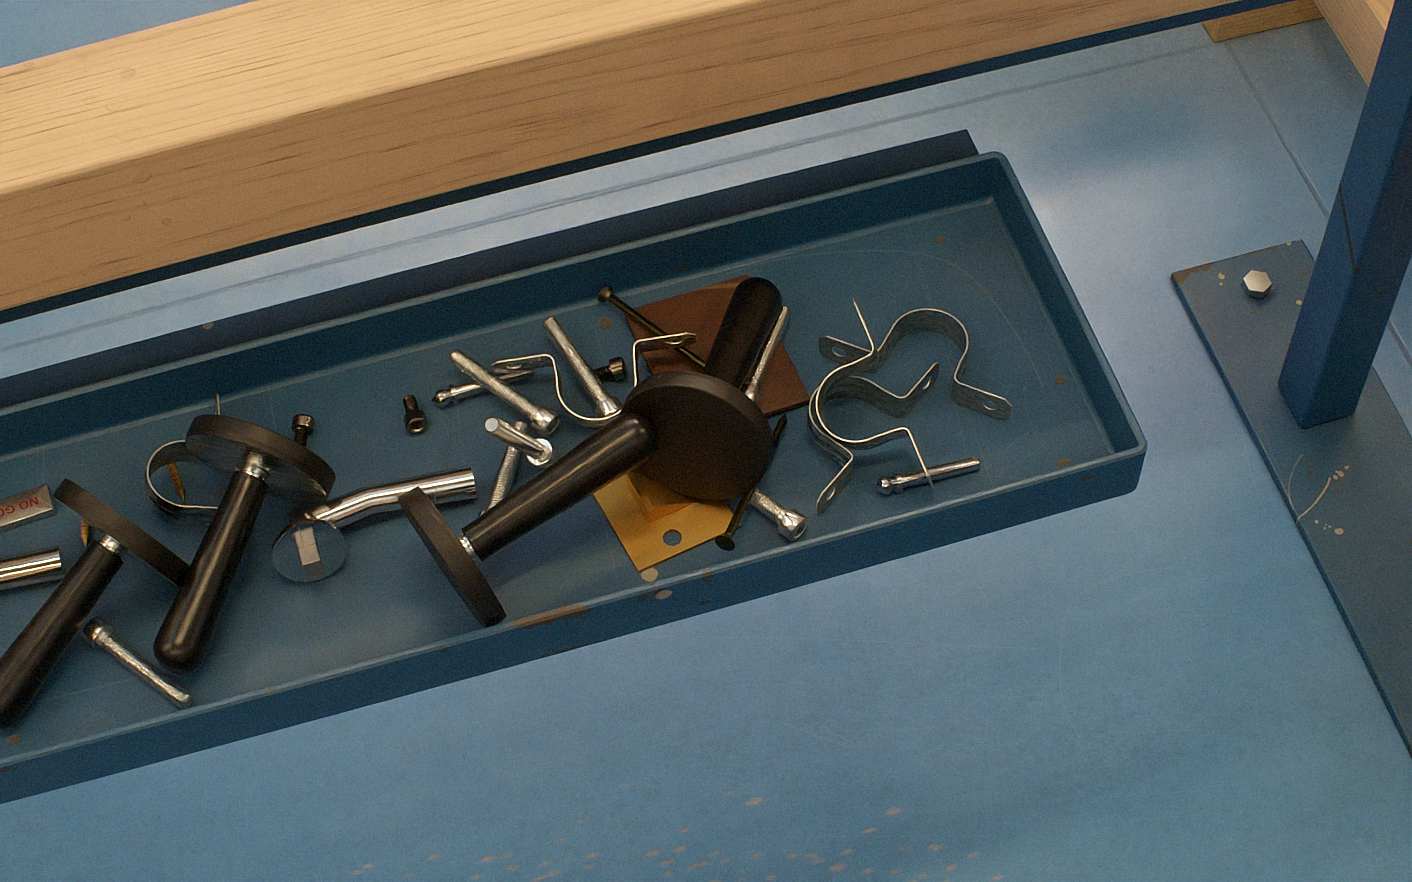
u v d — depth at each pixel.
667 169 1.619
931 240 1.073
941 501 0.998
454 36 0.947
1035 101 1.644
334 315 1.060
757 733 1.384
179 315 1.564
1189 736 1.374
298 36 0.950
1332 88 1.646
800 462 1.010
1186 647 1.406
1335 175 1.602
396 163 0.972
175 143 0.922
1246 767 1.362
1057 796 1.356
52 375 1.047
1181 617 1.418
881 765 1.371
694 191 1.608
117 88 0.938
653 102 0.989
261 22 0.955
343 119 0.939
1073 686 1.395
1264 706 1.383
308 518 0.978
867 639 1.416
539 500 0.949
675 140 1.054
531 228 1.594
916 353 1.039
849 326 1.048
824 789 1.364
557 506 0.952
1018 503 0.976
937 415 1.021
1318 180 1.600
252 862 1.347
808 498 1.000
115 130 0.926
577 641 0.961
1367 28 1.549
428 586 0.982
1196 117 1.633
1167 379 1.513
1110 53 1.668
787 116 1.063
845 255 1.070
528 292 1.042
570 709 1.396
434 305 1.029
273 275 1.579
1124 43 1.673
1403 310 1.538
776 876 1.335
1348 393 1.456
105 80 0.941
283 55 0.945
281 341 1.017
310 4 0.960
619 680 1.406
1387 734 1.370
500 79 0.948
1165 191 1.597
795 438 1.017
